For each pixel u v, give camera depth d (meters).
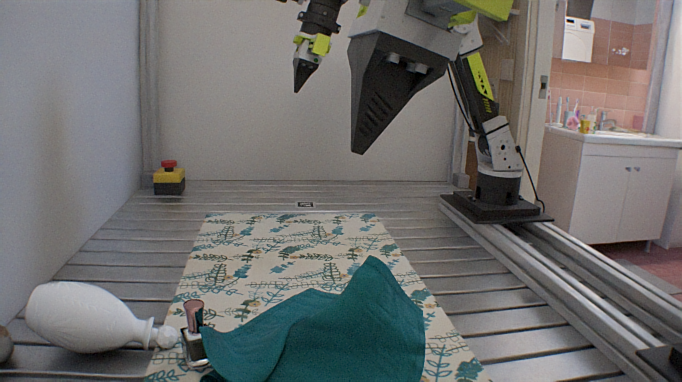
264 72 1.172
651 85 2.772
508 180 0.864
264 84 1.180
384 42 0.189
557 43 2.525
